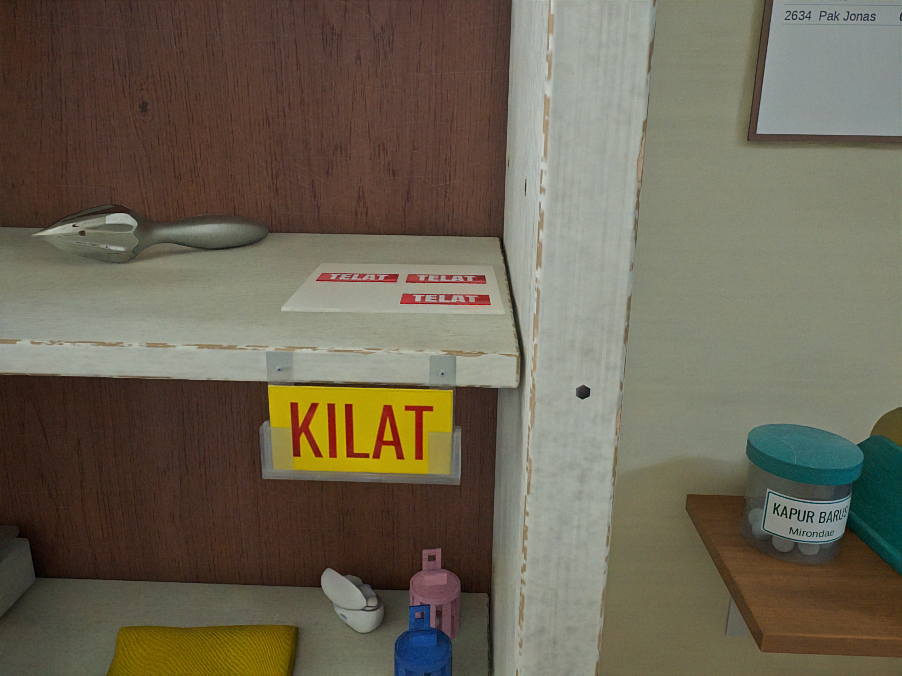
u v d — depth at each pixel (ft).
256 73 2.019
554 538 1.069
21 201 2.147
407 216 2.118
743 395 2.309
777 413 2.323
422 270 1.601
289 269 1.626
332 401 1.081
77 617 2.317
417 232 2.131
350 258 1.762
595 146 0.906
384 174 2.086
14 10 1.994
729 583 1.995
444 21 1.962
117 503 2.431
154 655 2.073
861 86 2.014
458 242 2.012
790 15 1.970
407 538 2.429
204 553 2.475
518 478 1.192
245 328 1.172
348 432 1.095
